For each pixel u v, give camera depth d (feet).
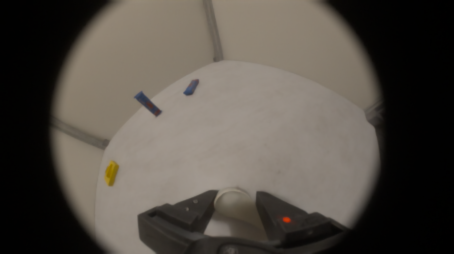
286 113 0.526
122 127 1.174
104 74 0.571
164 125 0.770
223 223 0.269
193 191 0.390
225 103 0.728
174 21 0.732
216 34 1.223
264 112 0.579
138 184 0.458
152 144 0.665
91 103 0.585
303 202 0.220
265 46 0.878
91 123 0.685
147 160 0.575
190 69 1.576
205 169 0.453
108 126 0.980
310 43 0.420
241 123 0.573
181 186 0.416
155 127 0.797
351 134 0.248
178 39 1.003
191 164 0.487
